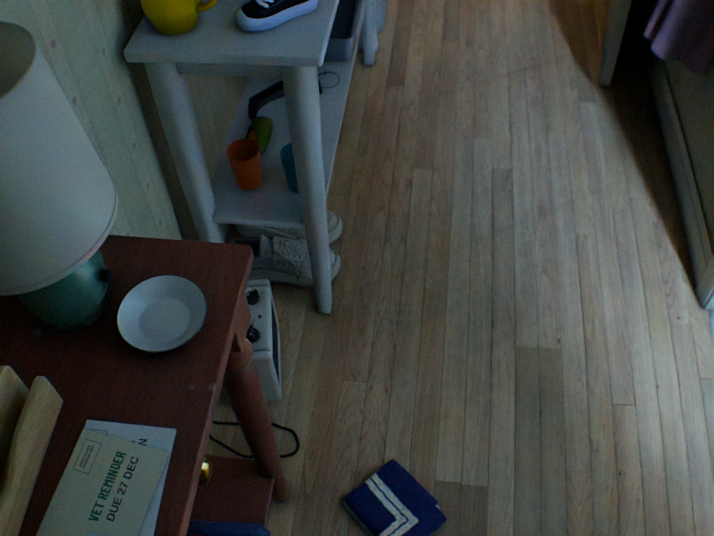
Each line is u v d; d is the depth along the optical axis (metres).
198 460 0.741
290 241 1.933
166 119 1.340
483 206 2.027
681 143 2.032
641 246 1.928
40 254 0.660
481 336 1.763
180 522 0.696
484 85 2.364
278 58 1.173
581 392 1.660
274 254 1.804
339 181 2.098
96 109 1.155
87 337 0.835
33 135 0.598
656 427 1.594
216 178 1.654
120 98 1.244
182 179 1.472
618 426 1.601
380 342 1.759
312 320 1.802
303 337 1.772
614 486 1.511
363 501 1.478
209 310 0.857
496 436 1.598
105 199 0.719
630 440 1.577
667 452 1.554
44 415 0.737
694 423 1.595
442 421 1.625
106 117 1.196
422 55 2.472
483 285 1.858
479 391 1.669
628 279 1.859
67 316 0.793
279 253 1.808
